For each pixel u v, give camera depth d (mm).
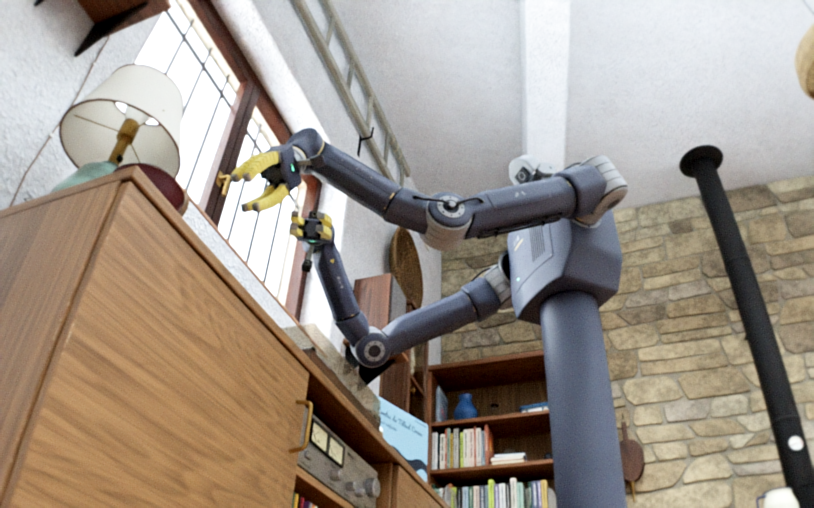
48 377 647
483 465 3248
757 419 3145
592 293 1519
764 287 3567
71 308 704
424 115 3738
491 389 3803
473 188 4220
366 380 2674
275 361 1128
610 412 1338
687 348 3536
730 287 3651
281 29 2514
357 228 3005
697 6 3015
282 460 1088
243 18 2346
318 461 1298
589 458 1258
